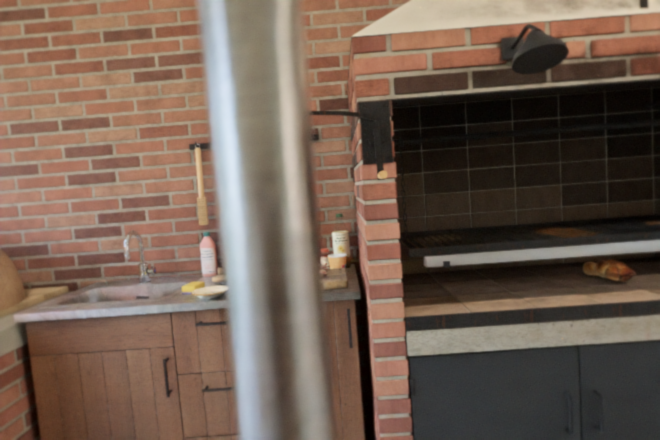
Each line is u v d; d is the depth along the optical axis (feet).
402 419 5.208
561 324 5.084
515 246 5.350
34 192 7.683
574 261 7.458
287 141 0.828
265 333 0.838
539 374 5.154
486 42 4.854
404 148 7.351
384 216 5.018
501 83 4.887
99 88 7.536
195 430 5.962
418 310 5.338
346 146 7.552
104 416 5.966
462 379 5.172
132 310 5.744
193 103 7.521
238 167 0.819
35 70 7.514
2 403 5.597
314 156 7.571
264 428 0.857
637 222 6.470
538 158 7.332
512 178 7.364
